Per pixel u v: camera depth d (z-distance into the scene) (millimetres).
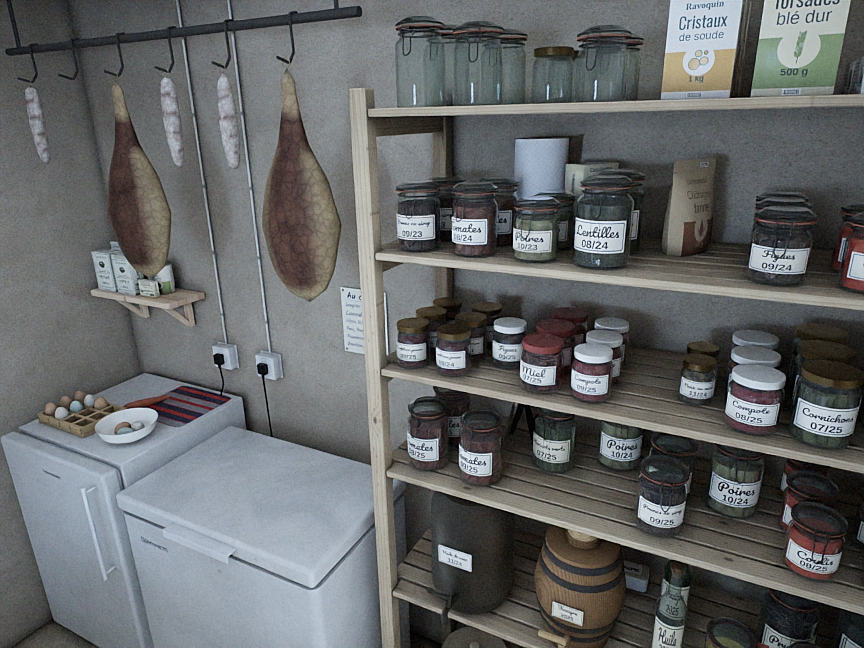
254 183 1950
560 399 1235
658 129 1352
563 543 1385
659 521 1225
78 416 2055
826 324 1313
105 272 2223
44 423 2073
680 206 1184
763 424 1067
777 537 1234
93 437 1984
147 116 2085
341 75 1683
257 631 1635
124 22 2001
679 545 1217
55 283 2185
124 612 1972
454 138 1584
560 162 1347
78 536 1960
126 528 1870
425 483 1445
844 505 1329
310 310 2004
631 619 1512
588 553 1352
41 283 2141
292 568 1470
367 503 1696
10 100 1973
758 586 1567
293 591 1502
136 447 1918
